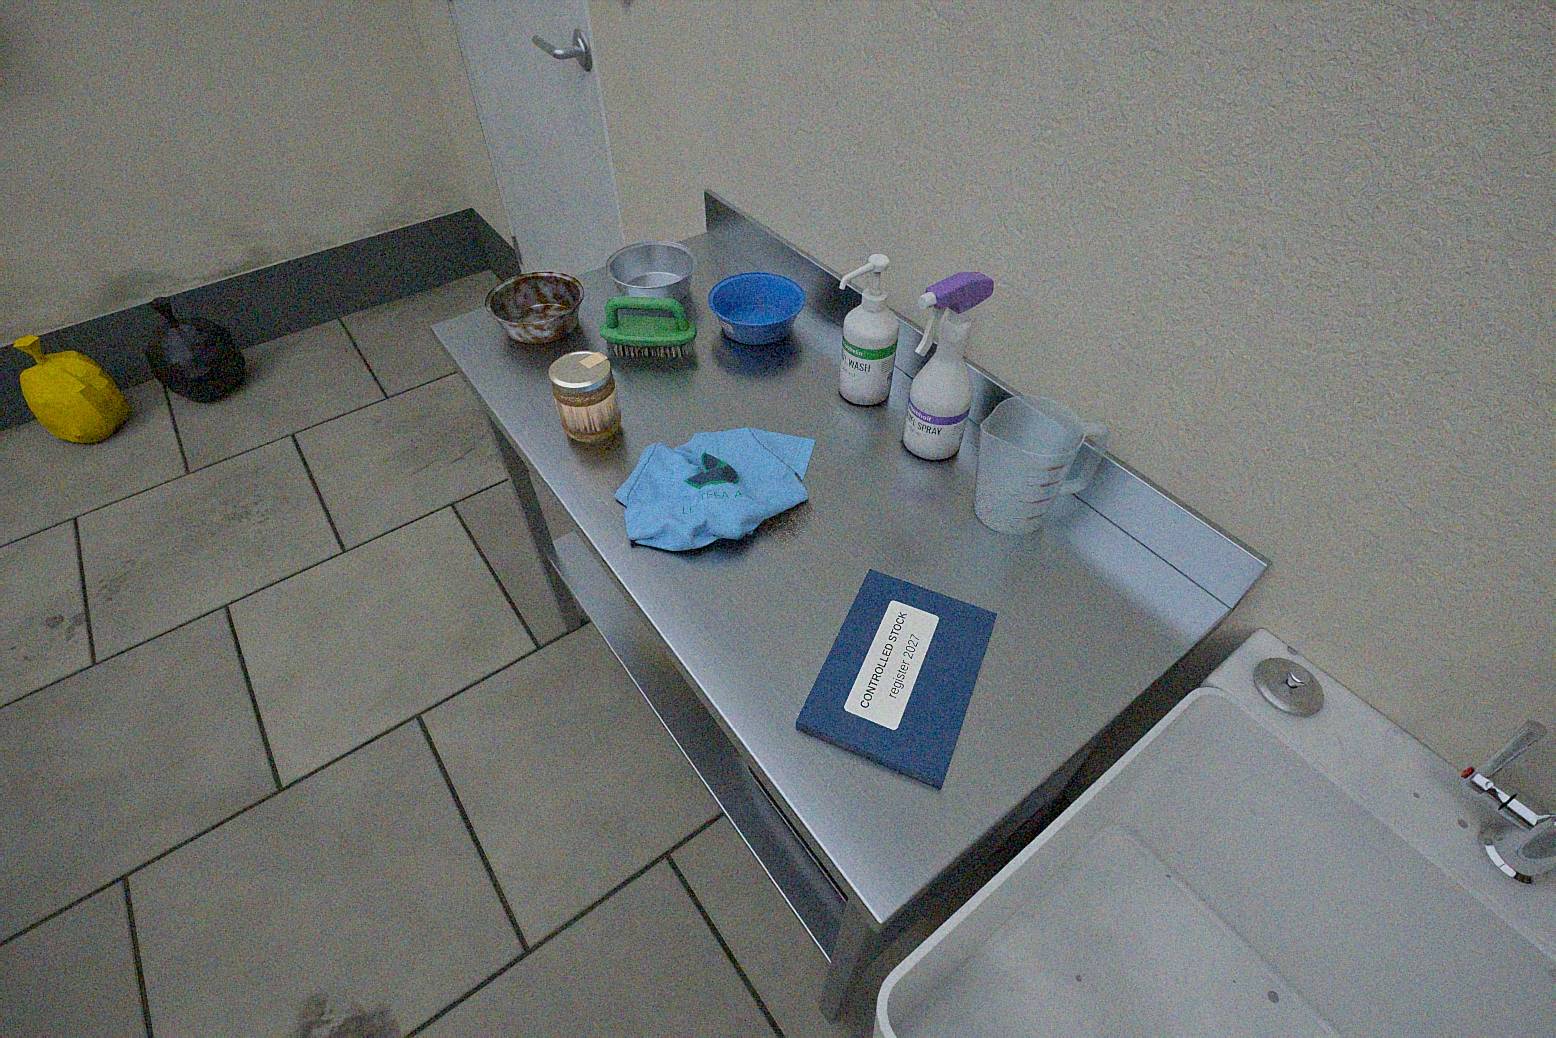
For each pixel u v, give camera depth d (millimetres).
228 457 2221
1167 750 838
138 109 2047
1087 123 722
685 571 856
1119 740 1110
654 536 875
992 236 880
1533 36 454
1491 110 486
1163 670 775
